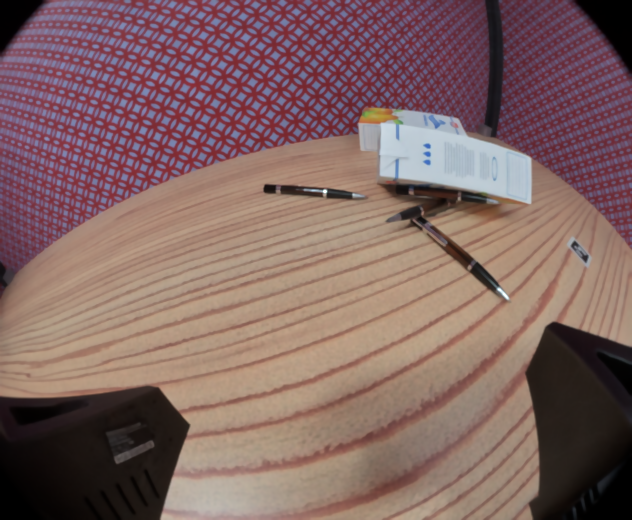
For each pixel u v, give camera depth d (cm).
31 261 31.3
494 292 16.9
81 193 33.0
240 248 23.8
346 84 40.6
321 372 14.4
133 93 26.7
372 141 38.4
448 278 18.7
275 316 17.8
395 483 8.5
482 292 17.1
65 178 28.6
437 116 35.2
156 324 17.7
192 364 15.1
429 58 38.5
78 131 24.7
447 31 32.2
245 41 28.5
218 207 30.3
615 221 20.0
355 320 17.0
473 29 30.7
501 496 5.1
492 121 53.1
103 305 19.5
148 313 18.6
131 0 10.8
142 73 24.8
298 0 24.1
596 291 13.2
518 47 26.2
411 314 16.8
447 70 41.5
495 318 15.1
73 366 13.7
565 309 13.5
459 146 19.7
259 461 10.3
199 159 41.9
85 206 35.3
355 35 32.4
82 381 12.8
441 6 25.9
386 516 6.9
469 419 10.4
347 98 43.0
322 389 13.6
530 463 5.9
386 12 28.3
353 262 21.1
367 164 36.1
